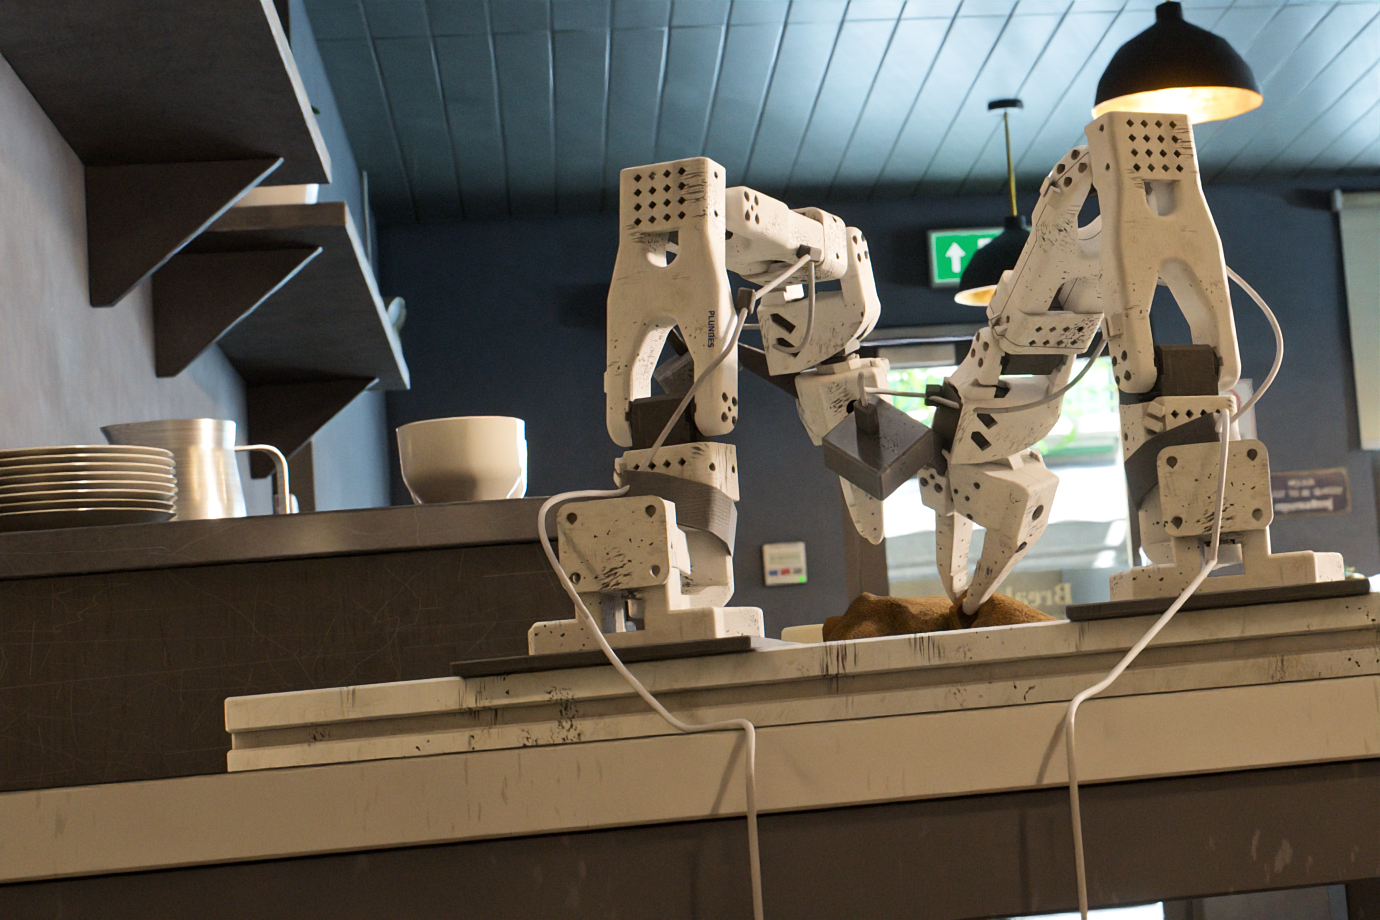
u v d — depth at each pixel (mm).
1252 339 10001
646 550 1480
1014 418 1709
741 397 9629
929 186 9674
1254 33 8037
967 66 8114
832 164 9205
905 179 9532
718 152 8896
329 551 2086
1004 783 1250
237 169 3417
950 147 9116
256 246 3920
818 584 9600
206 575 2077
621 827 1227
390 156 8559
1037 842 1259
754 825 1193
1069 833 1262
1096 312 1681
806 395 1760
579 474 9492
